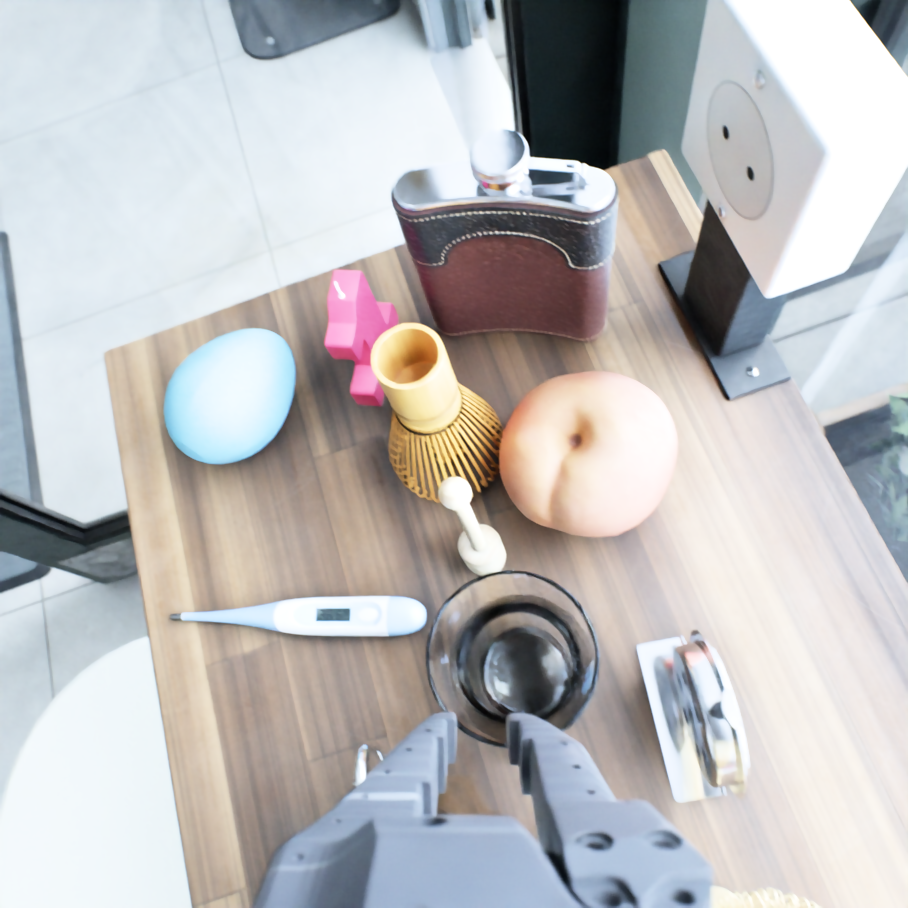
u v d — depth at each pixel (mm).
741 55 255
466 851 107
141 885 627
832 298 1424
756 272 301
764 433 381
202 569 399
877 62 235
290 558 395
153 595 398
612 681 351
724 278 349
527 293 379
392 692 364
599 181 311
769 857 319
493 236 339
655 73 578
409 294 439
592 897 101
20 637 1425
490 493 391
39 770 669
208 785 361
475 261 357
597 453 311
